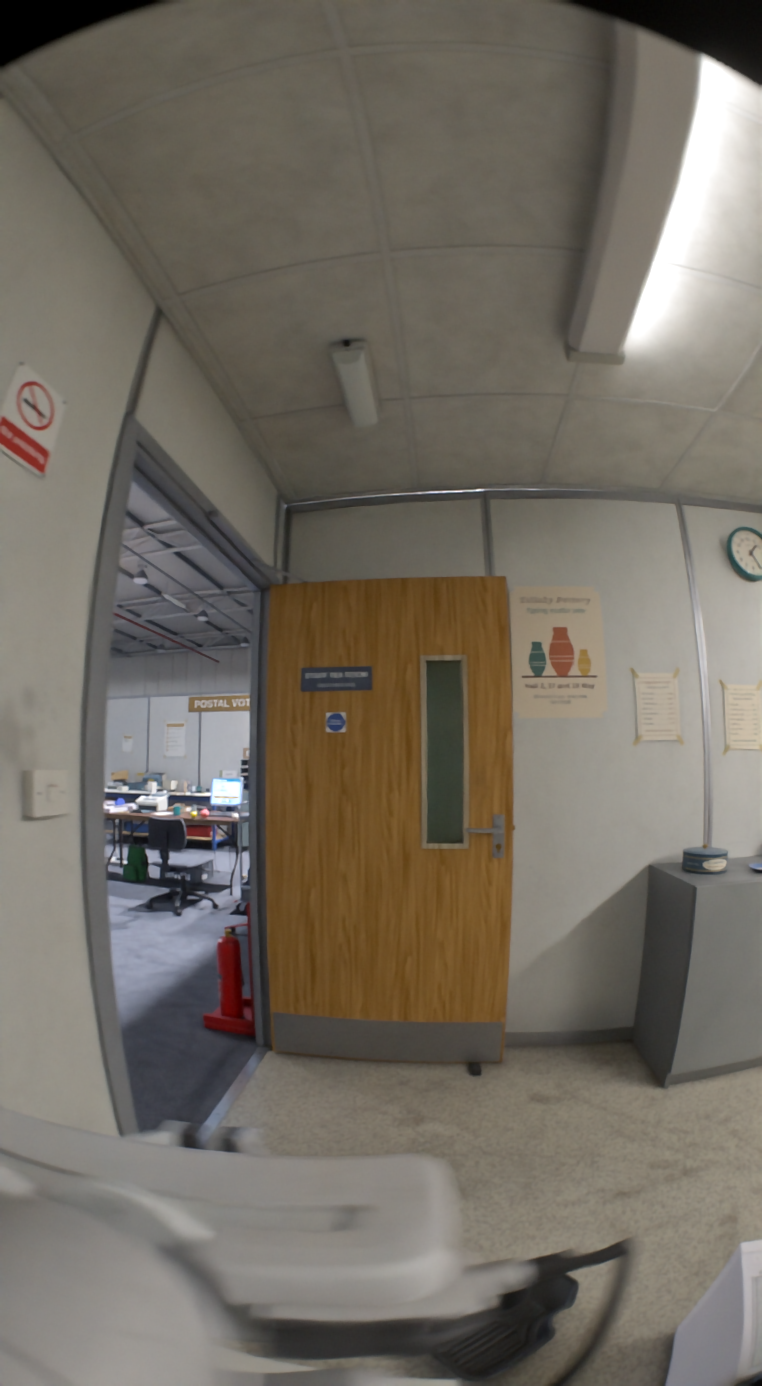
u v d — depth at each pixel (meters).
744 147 0.274
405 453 1.789
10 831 0.697
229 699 7.456
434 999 1.773
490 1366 0.413
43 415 0.692
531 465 1.821
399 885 1.821
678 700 1.838
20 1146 0.108
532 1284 0.631
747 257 0.619
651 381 1.221
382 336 1.174
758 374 1.033
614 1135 1.179
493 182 0.630
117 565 0.982
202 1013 2.134
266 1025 1.895
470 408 1.495
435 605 1.877
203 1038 1.901
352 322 1.118
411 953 1.797
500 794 1.800
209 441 1.391
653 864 1.792
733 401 1.201
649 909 1.768
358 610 1.912
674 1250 0.631
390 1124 1.378
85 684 0.896
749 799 1.757
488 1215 0.928
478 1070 1.654
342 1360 0.463
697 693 1.829
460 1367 0.424
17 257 0.492
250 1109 1.435
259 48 0.253
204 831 6.777
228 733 7.431
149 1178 0.109
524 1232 0.843
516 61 0.269
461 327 1.123
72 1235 0.055
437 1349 0.051
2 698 0.688
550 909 1.877
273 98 0.405
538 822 1.911
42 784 0.742
